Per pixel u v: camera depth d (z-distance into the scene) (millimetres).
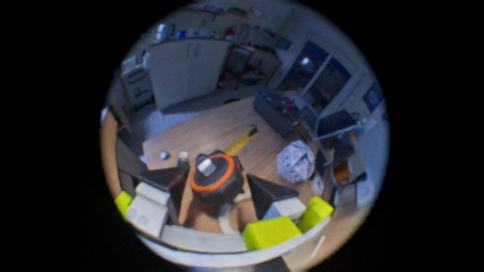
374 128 165
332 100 1324
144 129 703
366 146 208
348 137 197
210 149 184
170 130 167
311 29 666
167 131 163
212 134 203
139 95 657
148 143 130
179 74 715
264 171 199
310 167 171
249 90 1868
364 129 270
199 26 509
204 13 353
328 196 220
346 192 200
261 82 2364
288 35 1128
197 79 956
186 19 312
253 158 207
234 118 249
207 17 443
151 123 783
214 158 117
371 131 191
